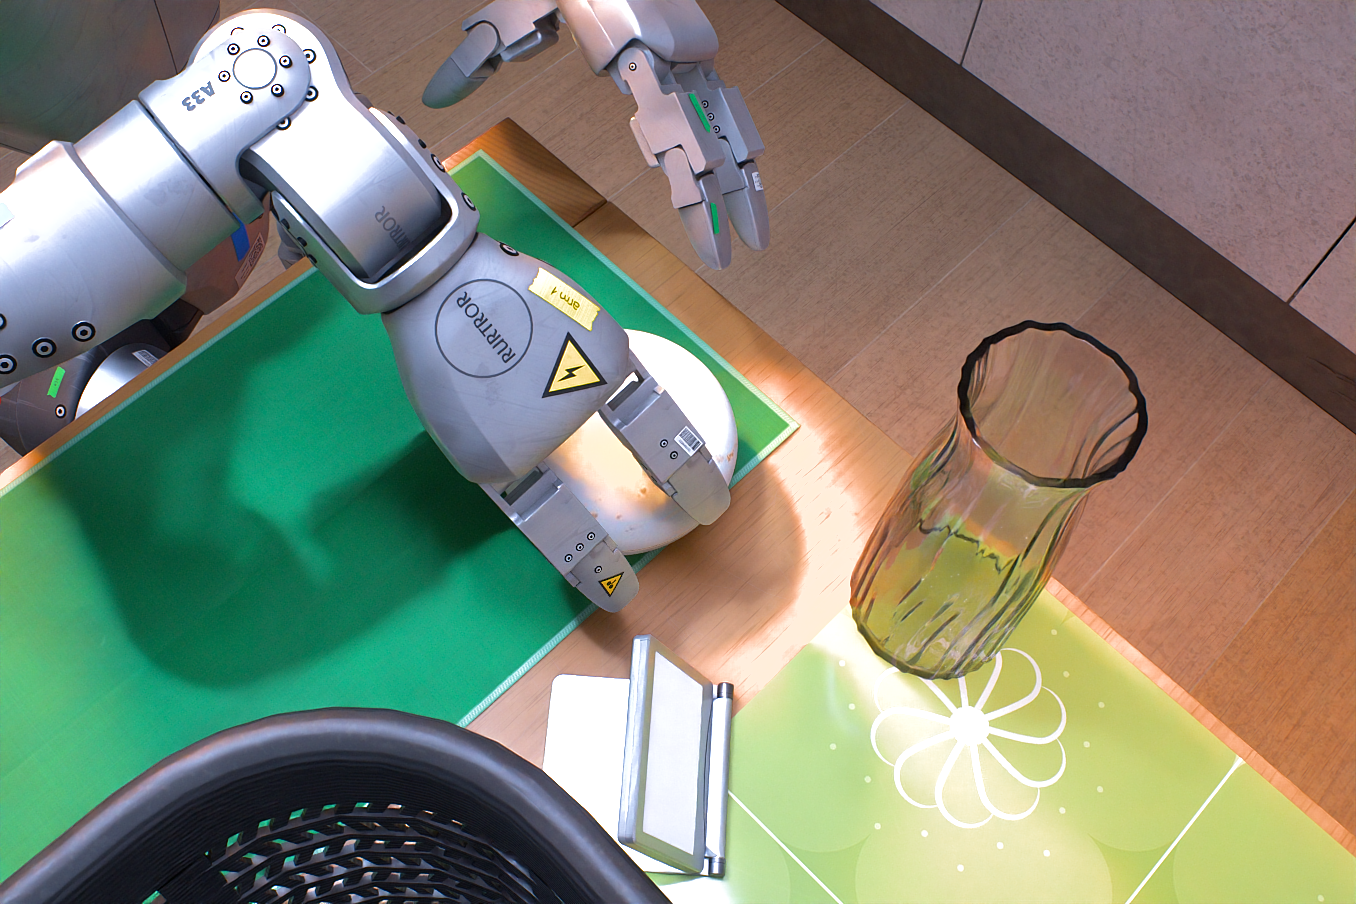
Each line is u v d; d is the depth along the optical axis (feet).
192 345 2.227
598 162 5.629
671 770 1.774
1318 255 4.564
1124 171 5.008
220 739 1.037
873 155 5.715
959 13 5.117
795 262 5.425
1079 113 4.988
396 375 2.211
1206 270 5.190
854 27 5.830
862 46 5.874
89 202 1.410
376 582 2.035
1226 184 4.673
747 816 1.887
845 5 5.778
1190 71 4.469
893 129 5.791
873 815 1.895
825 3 5.869
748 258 5.425
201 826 1.062
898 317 5.319
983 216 5.584
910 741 1.949
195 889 1.130
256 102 1.454
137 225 1.443
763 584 2.066
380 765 1.052
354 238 1.477
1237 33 4.227
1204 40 4.342
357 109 1.474
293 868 1.225
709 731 1.915
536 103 5.772
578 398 1.647
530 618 2.019
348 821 1.163
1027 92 5.122
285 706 1.937
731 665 2.002
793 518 2.123
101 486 2.091
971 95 5.554
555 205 2.399
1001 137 5.585
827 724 1.956
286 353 2.222
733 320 2.297
